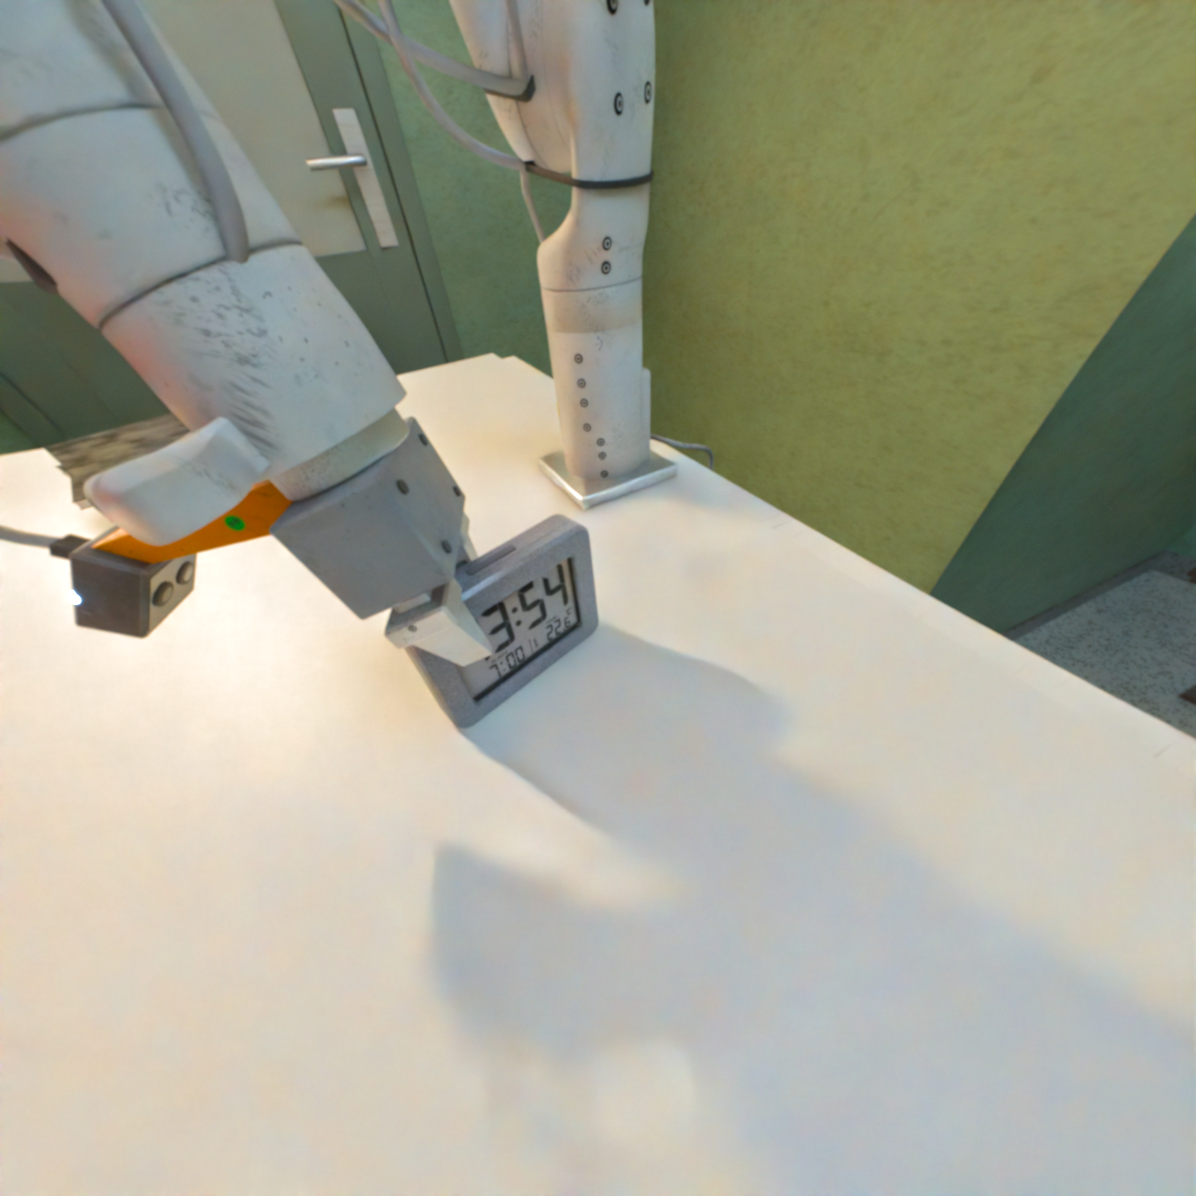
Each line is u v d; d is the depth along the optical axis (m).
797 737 0.264
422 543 0.175
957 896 0.204
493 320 1.320
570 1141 0.164
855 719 0.269
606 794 0.250
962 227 0.573
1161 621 1.235
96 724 0.324
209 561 0.466
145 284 0.125
